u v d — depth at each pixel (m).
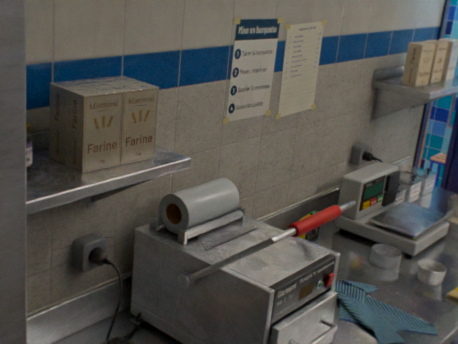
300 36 2.153
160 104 1.747
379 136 2.823
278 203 2.346
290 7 2.069
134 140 1.441
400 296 2.065
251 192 2.195
